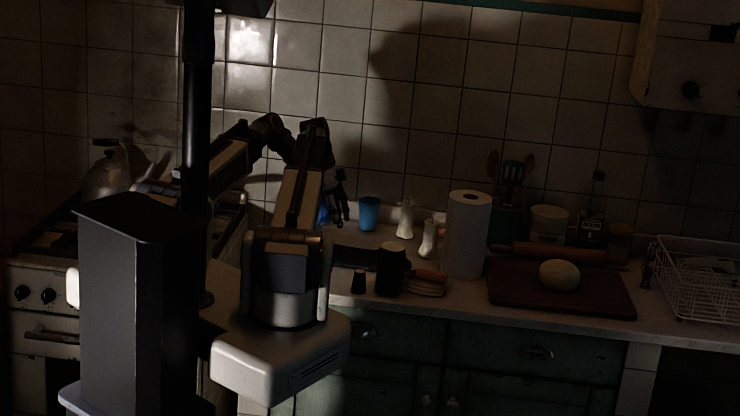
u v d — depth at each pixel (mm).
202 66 1650
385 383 2544
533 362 2472
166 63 2865
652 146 2806
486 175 2885
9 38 2887
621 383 2462
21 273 2492
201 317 1764
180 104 2904
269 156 2932
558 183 2872
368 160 2906
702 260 2620
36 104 2949
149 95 2904
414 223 2940
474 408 2543
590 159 2837
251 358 1637
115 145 2791
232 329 1729
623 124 2793
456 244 2554
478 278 2599
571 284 2508
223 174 2062
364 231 2863
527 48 2746
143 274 1575
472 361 2488
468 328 2457
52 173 3021
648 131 2793
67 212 2847
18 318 2539
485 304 2441
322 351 1717
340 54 2805
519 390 2503
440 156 2879
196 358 1714
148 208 1684
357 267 2575
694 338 2361
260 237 1724
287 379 1645
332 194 2310
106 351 1676
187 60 1647
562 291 2518
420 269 2552
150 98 2907
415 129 2859
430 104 2829
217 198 2059
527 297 2460
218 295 1859
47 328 2540
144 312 1599
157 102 2909
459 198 2543
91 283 1658
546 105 2796
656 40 2479
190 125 1685
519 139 2838
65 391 1781
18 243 2524
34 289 2505
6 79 2931
